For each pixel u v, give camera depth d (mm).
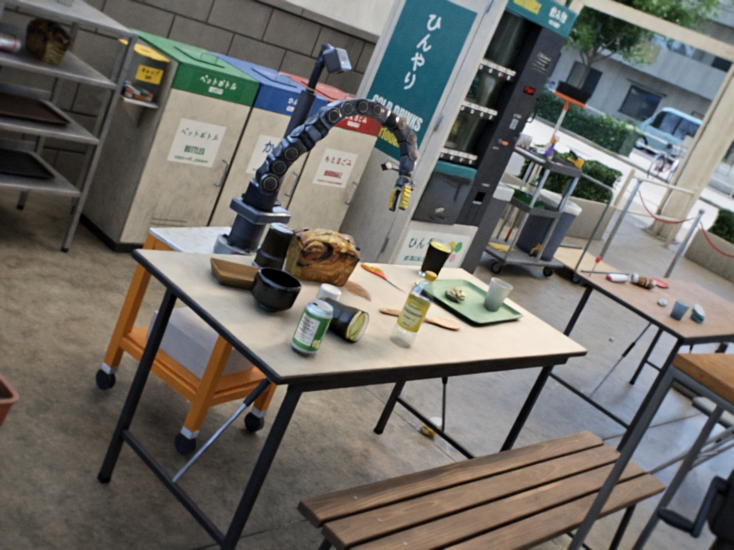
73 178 4597
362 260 5239
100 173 4144
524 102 5288
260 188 2767
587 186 9472
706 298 5066
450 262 5589
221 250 2813
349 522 2055
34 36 3514
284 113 4359
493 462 2657
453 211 5395
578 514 2570
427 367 2354
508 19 5189
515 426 3103
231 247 2804
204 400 2735
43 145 4387
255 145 4330
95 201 4163
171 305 2364
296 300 2390
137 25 4423
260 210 2785
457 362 2463
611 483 2420
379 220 5167
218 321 2062
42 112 3724
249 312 2184
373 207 5197
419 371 2336
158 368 2824
